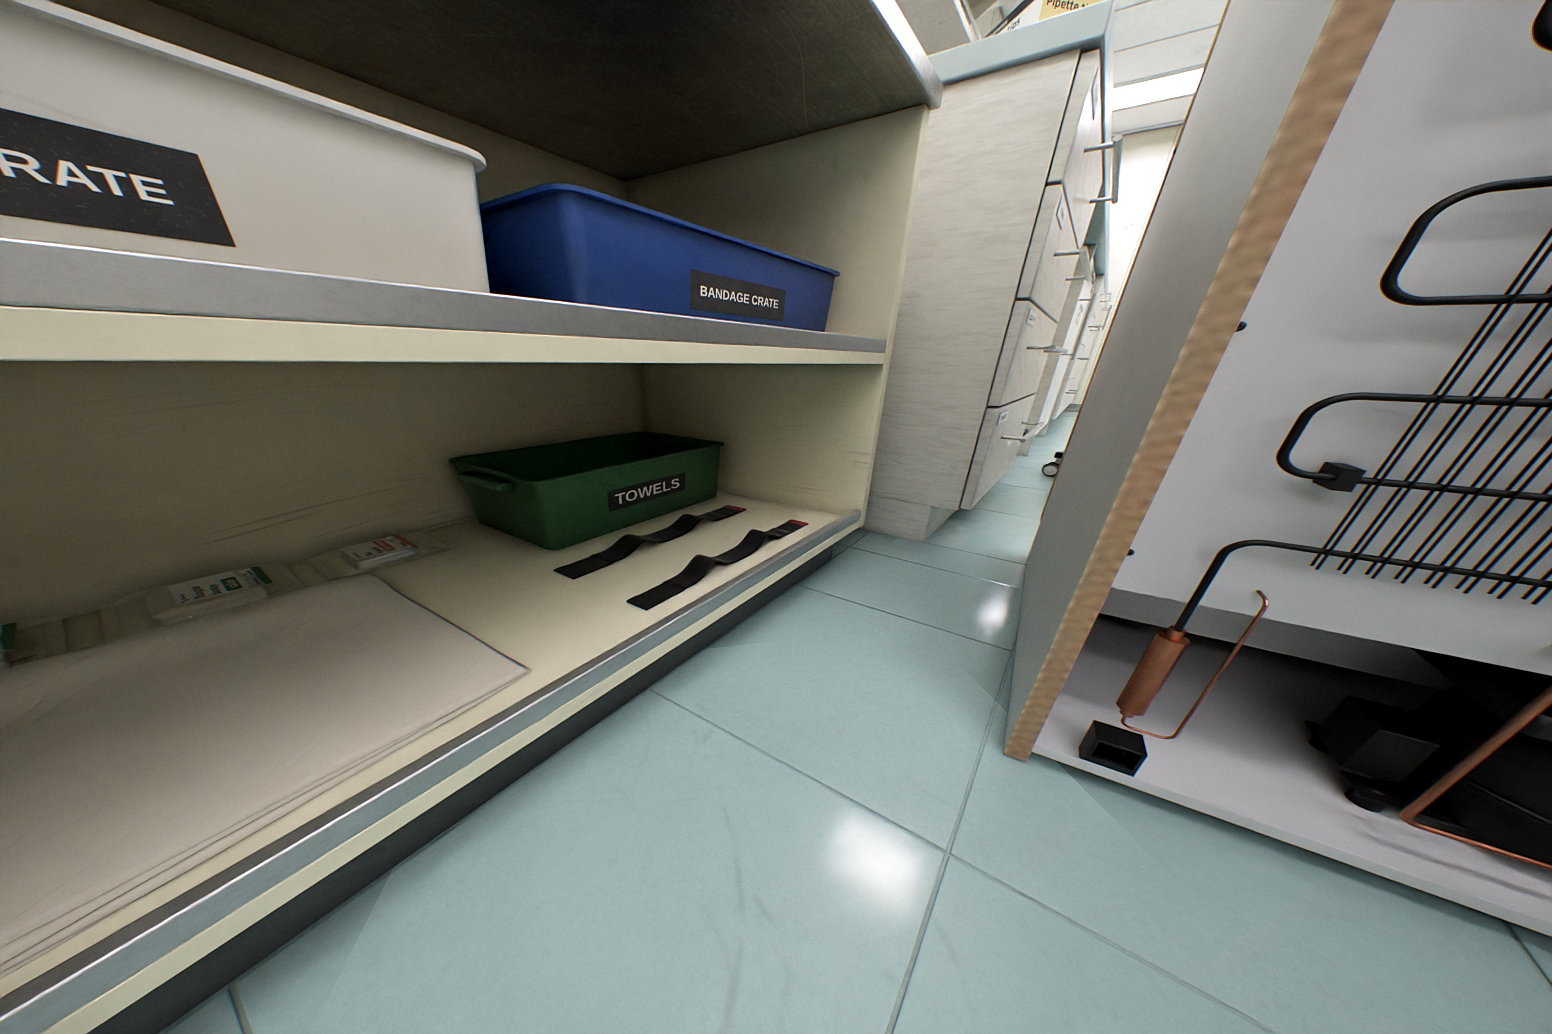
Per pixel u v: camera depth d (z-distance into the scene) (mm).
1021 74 564
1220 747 396
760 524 706
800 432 736
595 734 418
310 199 210
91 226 169
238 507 498
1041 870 313
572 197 302
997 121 592
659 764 389
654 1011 242
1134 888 304
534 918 281
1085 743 378
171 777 269
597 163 670
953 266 678
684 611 428
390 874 303
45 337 130
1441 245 217
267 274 159
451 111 533
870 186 553
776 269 486
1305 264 239
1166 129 2581
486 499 629
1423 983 260
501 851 318
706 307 428
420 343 200
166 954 193
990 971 261
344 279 175
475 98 505
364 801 242
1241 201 221
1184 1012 246
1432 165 209
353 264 229
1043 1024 240
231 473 486
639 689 465
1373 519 264
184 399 446
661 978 255
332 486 557
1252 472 281
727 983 254
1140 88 2217
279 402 499
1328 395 253
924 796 365
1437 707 338
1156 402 260
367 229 229
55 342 131
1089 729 379
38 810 248
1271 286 247
